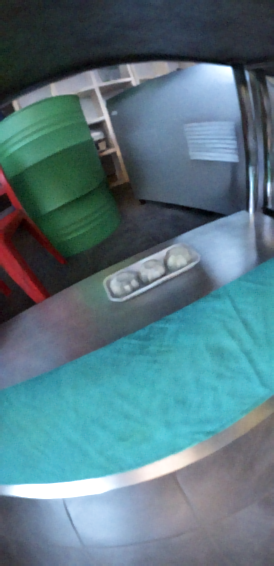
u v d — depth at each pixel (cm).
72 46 12.4
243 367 30.0
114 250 102.5
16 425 29.7
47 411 31.8
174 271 46.4
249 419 23.6
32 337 47.0
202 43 16.8
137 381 33.4
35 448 25.9
